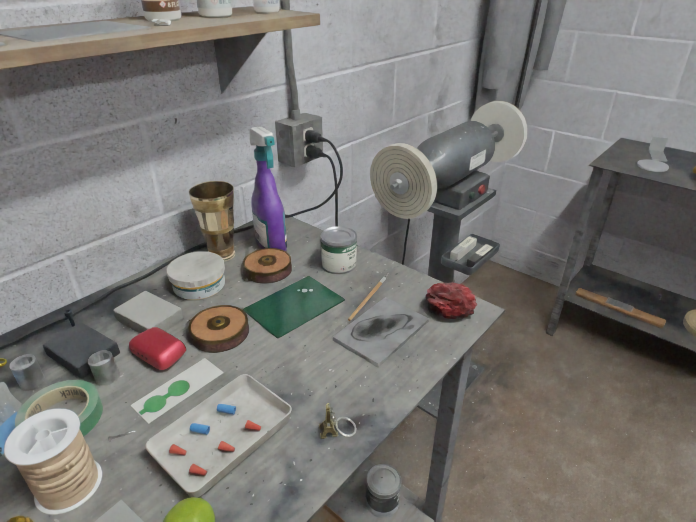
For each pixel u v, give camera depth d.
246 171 1.156
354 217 1.565
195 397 0.731
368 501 1.247
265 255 1.028
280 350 0.818
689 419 1.784
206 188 1.024
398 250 1.869
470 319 0.889
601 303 2.020
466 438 1.711
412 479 1.577
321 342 0.835
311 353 0.812
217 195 1.036
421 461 1.633
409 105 1.581
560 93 2.101
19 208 0.811
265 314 0.892
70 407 0.714
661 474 1.596
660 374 1.974
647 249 2.132
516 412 1.808
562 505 1.506
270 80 1.116
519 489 1.550
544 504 1.508
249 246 1.104
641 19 1.811
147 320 0.844
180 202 1.047
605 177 2.123
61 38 0.631
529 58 1.915
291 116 1.179
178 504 0.539
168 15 0.780
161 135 0.959
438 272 1.652
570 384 1.926
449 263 1.529
